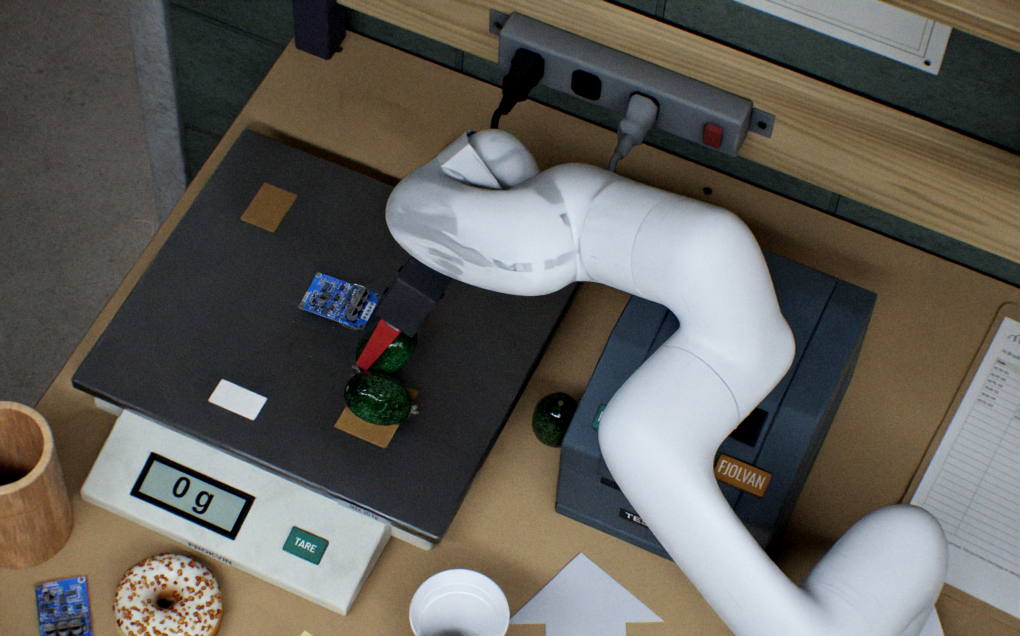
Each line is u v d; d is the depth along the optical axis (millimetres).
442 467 1871
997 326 2047
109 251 3160
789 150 2022
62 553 1876
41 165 3243
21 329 3079
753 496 1786
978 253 2096
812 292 1871
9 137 3270
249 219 2009
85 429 1946
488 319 1958
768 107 1989
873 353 2028
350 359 1928
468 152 1648
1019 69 1886
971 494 1942
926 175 1967
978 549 1911
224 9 2321
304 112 2160
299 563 1850
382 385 1857
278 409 1896
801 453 1791
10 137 3270
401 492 1855
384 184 2038
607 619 1861
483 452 1882
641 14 2044
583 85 2025
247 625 1846
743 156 2058
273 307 1956
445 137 2150
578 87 2030
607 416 1542
